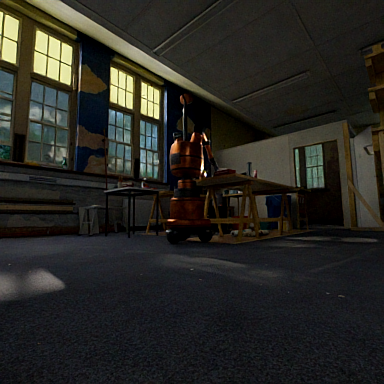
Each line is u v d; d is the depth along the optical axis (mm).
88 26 4009
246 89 5437
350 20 3561
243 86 5311
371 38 3928
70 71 4832
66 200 4373
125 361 445
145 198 5730
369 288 871
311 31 3762
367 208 4274
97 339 528
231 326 582
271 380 388
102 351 480
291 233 3824
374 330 552
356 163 5074
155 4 3249
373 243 2288
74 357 460
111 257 1668
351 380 385
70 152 4665
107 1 3194
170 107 6633
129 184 3506
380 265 1271
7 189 3757
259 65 4585
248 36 3847
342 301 742
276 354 461
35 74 4315
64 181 4351
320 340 510
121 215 5211
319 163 11946
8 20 4114
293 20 3546
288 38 3902
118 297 811
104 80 5186
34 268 1322
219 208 4579
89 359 453
